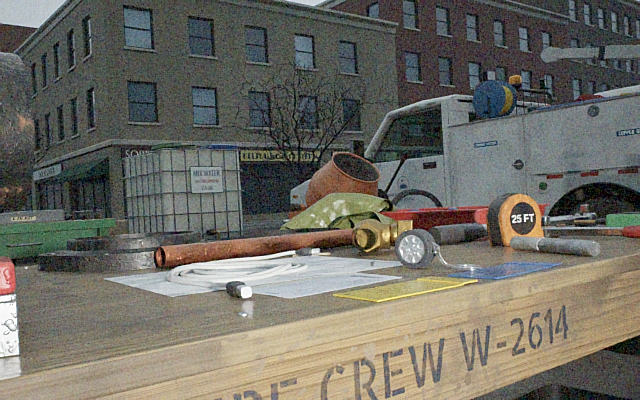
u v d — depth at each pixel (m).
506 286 0.509
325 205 1.252
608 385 2.621
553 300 0.610
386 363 0.465
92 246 0.827
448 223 1.119
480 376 0.535
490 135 5.612
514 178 5.433
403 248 0.631
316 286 0.524
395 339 0.472
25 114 0.597
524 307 0.579
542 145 5.199
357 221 1.202
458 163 5.920
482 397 2.554
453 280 0.506
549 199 5.197
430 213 1.148
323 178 4.460
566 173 5.063
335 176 4.395
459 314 0.520
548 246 0.704
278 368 0.404
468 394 0.524
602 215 4.856
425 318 0.447
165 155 6.231
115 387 0.305
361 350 0.450
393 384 0.469
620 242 0.802
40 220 2.872
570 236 0.954
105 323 0.407
